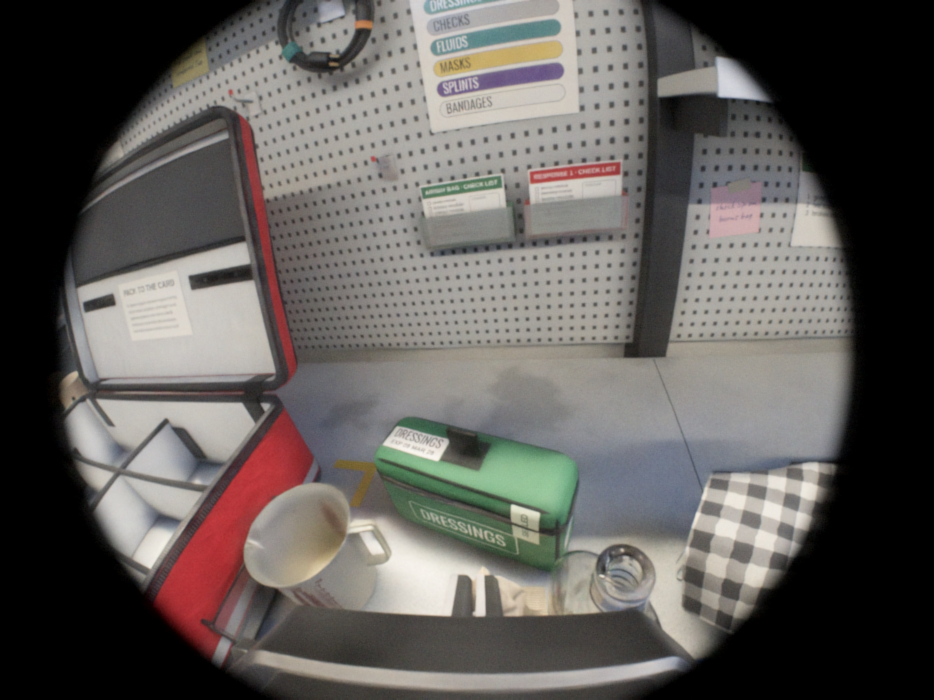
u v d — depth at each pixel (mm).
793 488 233
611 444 445
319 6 415
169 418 469
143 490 397
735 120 396
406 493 345
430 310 670
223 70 488
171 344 470
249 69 483
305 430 573
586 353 721
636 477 398
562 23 384
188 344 462
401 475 331
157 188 398
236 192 378
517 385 577
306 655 64
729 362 527
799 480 236
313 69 436
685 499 361
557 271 575
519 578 329
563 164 484
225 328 439
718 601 212
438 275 625
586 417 492
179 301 444
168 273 436
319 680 59
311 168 561
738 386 481
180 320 453
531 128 466
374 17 419
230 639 262
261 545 298
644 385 523
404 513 382
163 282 442
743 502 240
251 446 343
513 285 605
